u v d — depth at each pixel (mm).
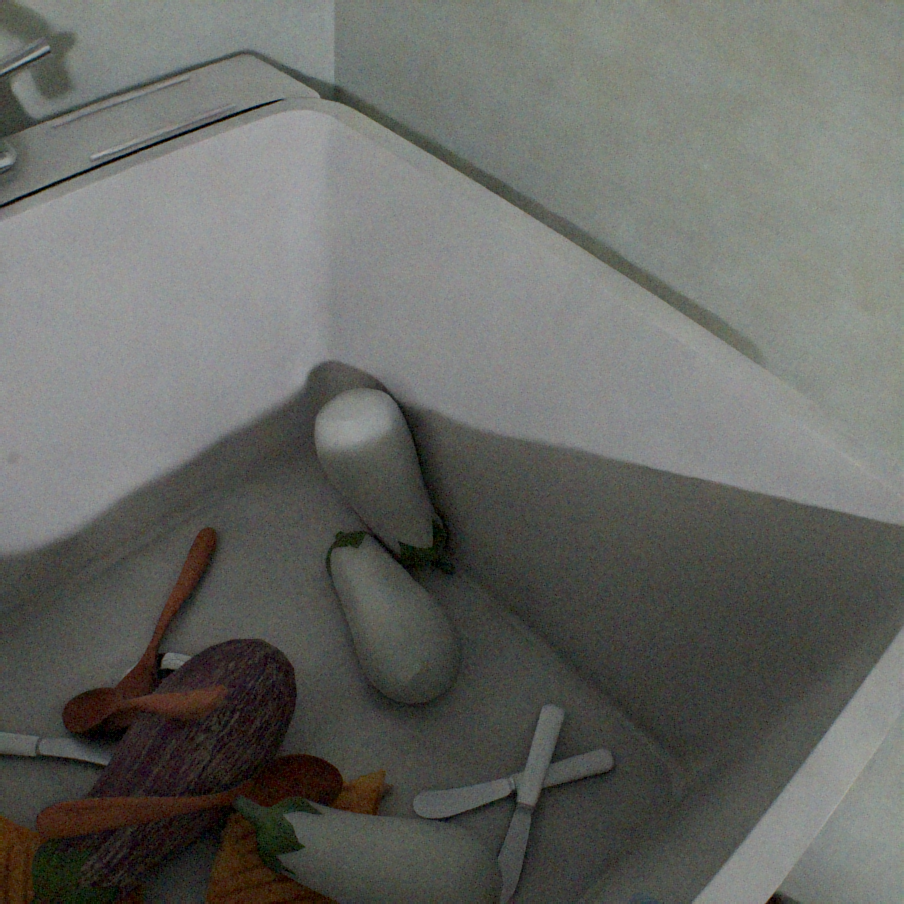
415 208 568
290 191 633
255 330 692
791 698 495
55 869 470
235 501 762
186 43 667
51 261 521
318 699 648
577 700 666
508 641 696
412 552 694
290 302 702
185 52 672
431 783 613
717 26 499
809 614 477
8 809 562
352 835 505
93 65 619
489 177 722
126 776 521
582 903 561
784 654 505
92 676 639
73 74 612
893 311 510
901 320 509
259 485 777
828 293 540
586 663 666
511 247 521
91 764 593
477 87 677
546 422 572
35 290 524
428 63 702
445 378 631
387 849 498
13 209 489
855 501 421
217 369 685
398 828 513
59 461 615
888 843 757
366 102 789
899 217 476
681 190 586
